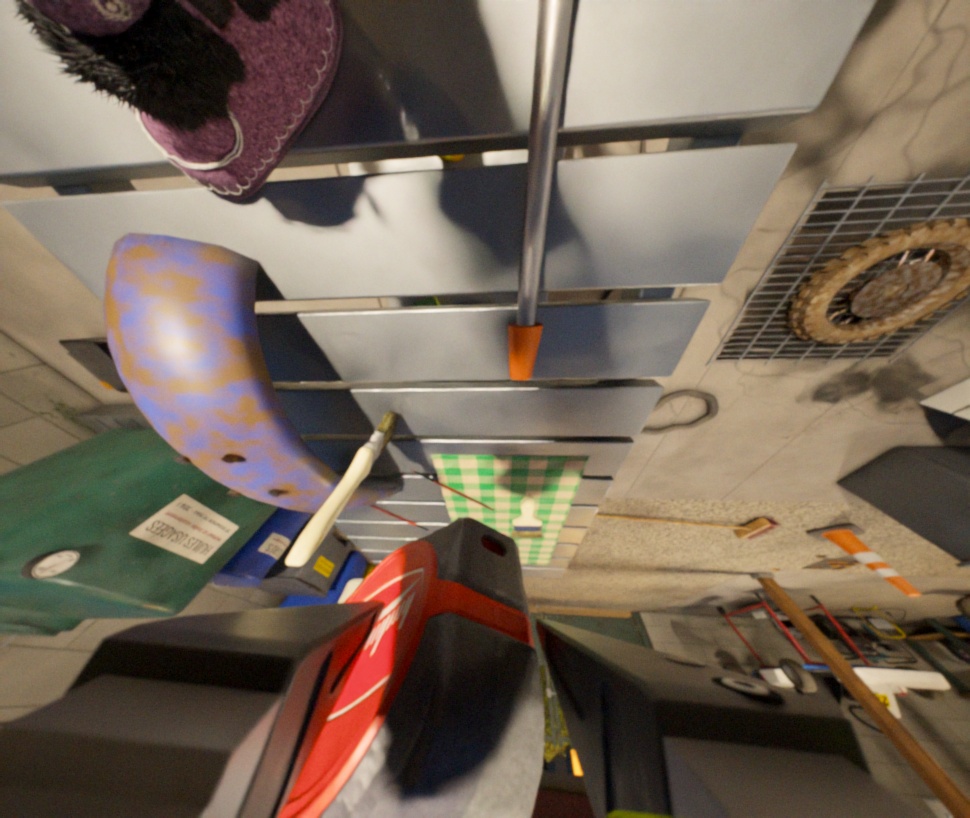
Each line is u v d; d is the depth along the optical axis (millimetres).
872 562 1685
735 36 118
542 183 141
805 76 124
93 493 896
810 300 783
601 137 148
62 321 1042
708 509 1794
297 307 950
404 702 55
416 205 166
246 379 184
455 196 162
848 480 1444
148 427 1284
